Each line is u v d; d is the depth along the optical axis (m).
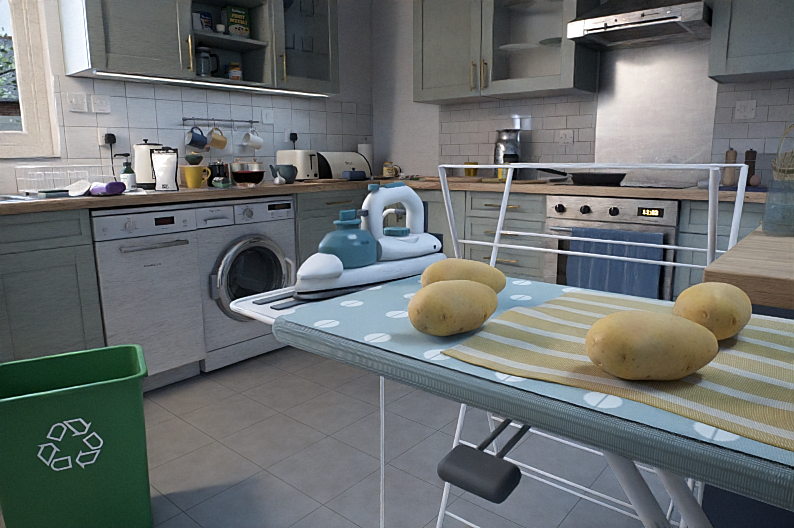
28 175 2.277
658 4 2.364
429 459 1.893
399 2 3.784
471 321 0.505
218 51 3.056
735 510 0.688
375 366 0.487
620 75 2.900
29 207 1.921
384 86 3.987
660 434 0.336
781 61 2.179
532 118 3.267
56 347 2.087
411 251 0.829
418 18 3.309
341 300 0.656
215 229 2.589
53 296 2.058
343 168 3.505
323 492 1.709
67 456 1.344
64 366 1.539
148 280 2.322
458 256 1.334
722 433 0.330
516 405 0.397
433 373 0.447
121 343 2.263
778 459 0.300
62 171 2.528
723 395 0.383
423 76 3.360
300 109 3.568
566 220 2.588
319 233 3.075
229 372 2.683
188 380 2.587
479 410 2.258
